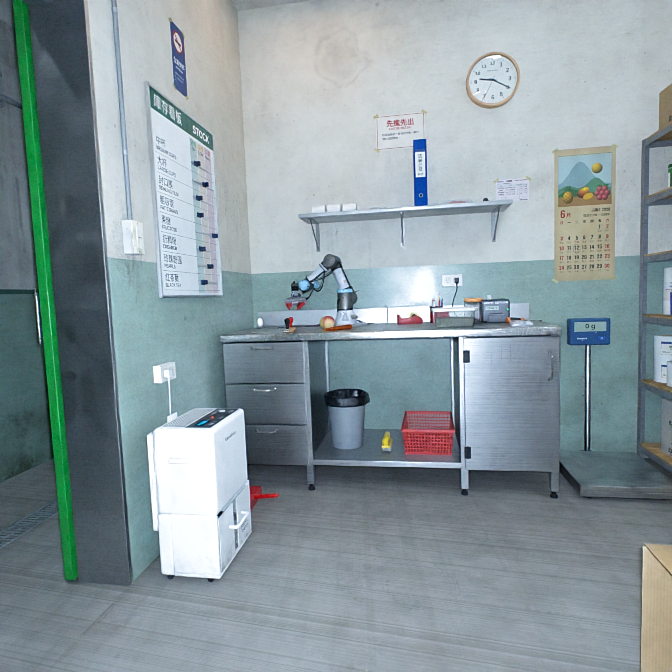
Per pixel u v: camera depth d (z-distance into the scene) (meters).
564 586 1.618
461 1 2.733
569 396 2.827
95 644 1.427
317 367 2.712
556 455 2.255
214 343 2.499
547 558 1.790
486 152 2.783
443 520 2.118
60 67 1.580
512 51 2.711
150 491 1.870
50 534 2.127
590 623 1.436
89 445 1.690
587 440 2.752
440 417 2.835
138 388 1.805
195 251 2.277
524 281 2.812
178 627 1.488
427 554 1.848
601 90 2.653
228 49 2.791
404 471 2.718
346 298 2.722
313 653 1.358
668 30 2.573
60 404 1.699
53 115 1.599
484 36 2.729
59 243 1.638
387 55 2.827
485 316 2.616
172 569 1.714
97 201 1.600
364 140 2.893
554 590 1.599
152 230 1.929
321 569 1.774
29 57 1.597
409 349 2.961
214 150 2.517
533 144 2.737
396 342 2.971
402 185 2.880
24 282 2.992
